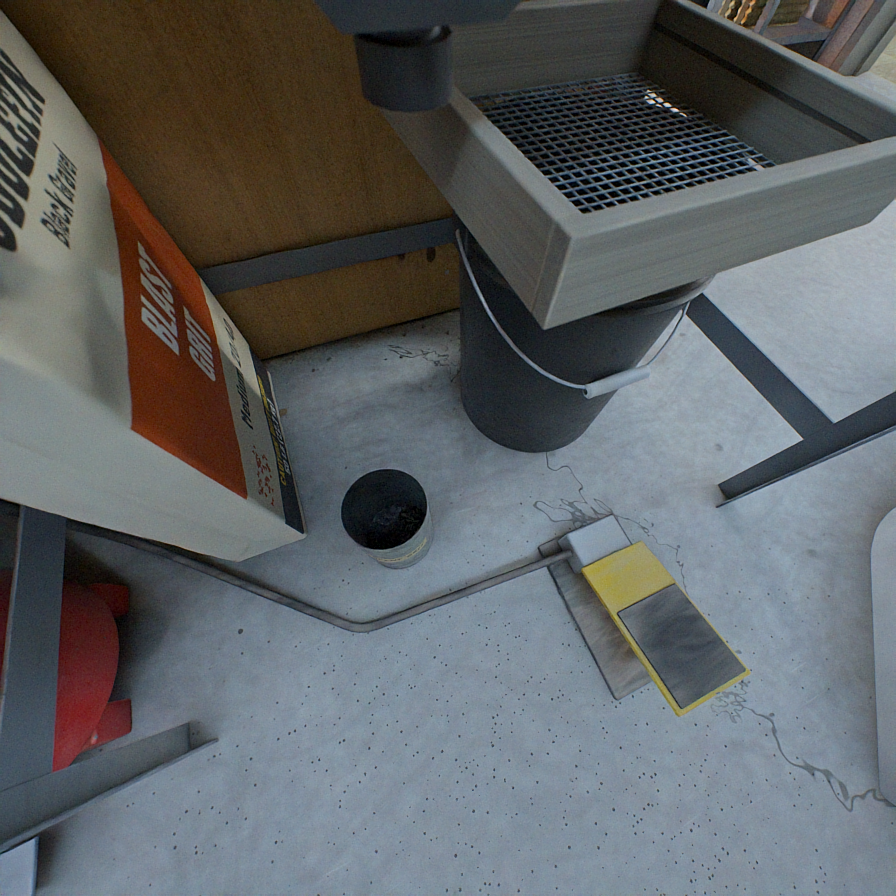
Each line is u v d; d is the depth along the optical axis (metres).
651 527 0.556
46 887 0.360
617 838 0.395
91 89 0.329
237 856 0.376
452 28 0.317
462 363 0.539
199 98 0.359
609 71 0.399
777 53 0.305
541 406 0.470
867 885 0.387
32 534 0.328
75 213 0.253
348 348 0.689
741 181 0.206
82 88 0.327
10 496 0.240
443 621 0.484
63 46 0.305
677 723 0.444
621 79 0.400
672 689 0.362
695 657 0.379
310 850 0.380
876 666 0.481
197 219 0.442
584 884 0.378
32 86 0.262
